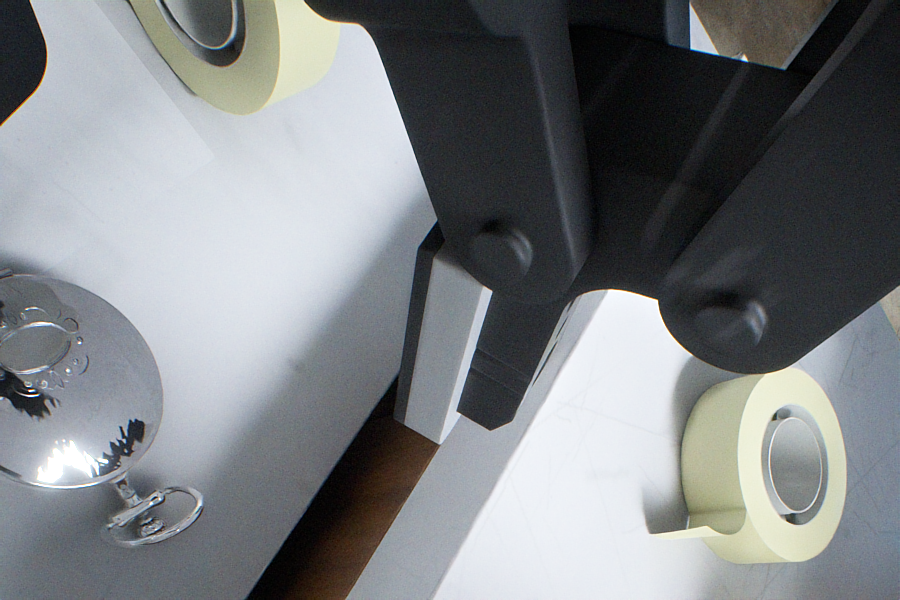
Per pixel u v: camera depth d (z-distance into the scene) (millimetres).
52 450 177
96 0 194
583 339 202
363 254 240
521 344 84
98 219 195
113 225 197
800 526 230
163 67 204
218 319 213
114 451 187
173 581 206
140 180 201
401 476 225
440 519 192
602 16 65
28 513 185
